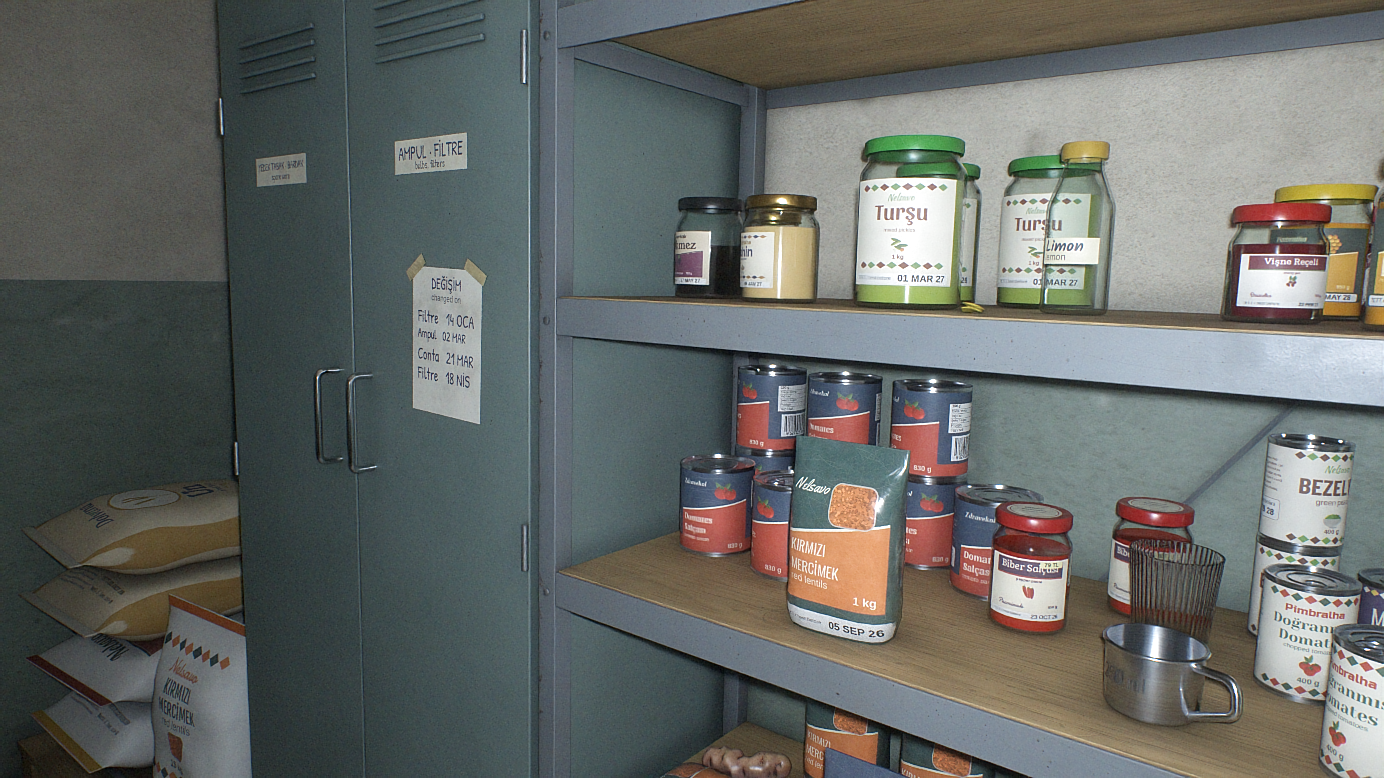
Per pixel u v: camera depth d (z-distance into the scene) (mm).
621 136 1179
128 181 2259
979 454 1206
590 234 1152
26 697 2196
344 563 1409
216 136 2414
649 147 1225
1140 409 1076
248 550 1613
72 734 2058
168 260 2351
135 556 1951
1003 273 1027
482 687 1212
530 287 1084
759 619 960
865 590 890
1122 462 1094
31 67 2079
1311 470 884
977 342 744
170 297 2364
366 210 1284
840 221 1305
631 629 1027
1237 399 1013
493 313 1128
